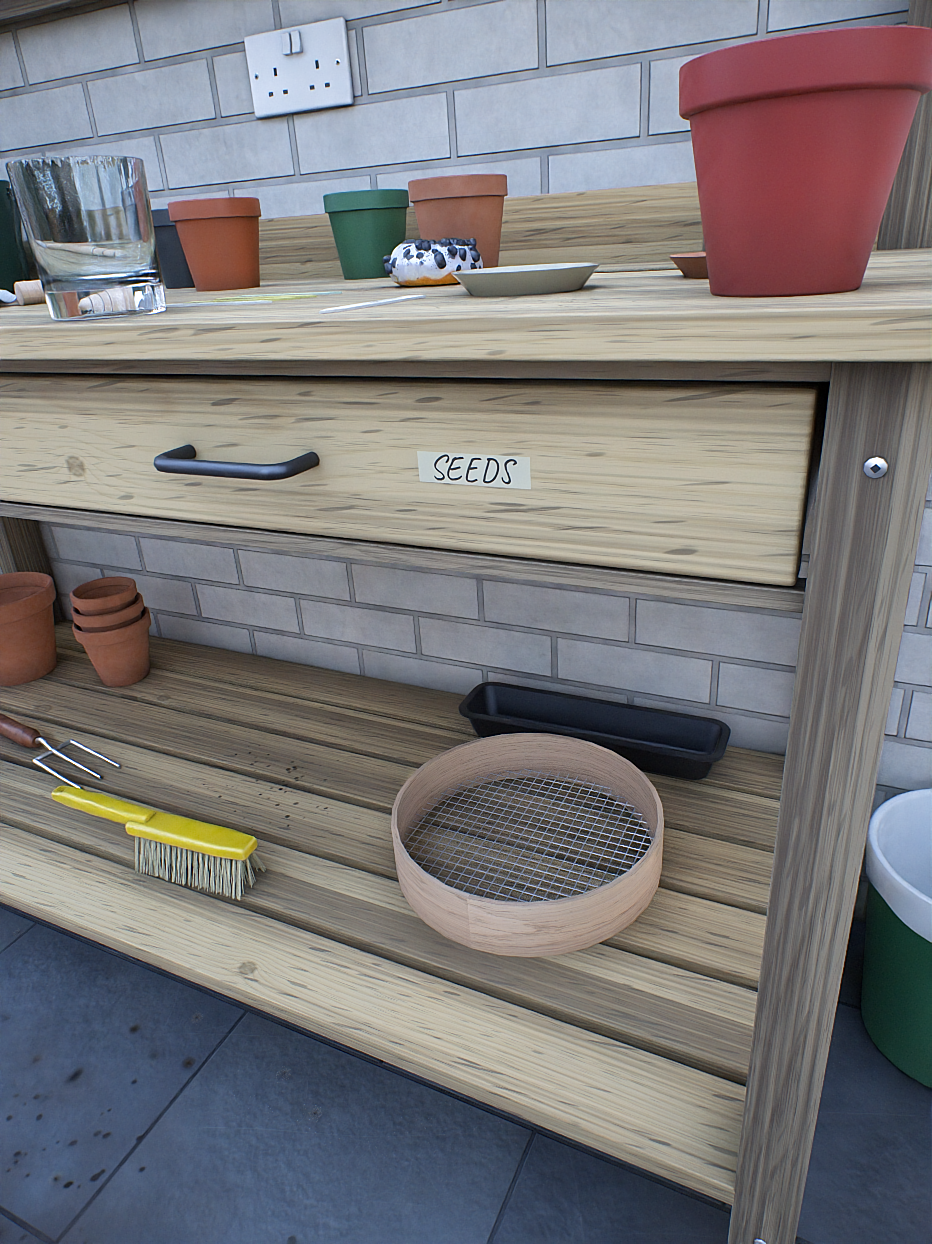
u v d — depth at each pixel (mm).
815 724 429
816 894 470
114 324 500
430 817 1012
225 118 1069
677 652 1095
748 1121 567
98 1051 1027
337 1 950
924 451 357
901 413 355
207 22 1027
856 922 1140
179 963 827
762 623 1028
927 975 852
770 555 412
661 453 415
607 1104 667
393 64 951
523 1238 807
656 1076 686
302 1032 1034
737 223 378
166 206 1162
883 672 403
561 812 1004
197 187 1128
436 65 931
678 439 408
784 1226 594
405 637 1289
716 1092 670
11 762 1205
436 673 1291
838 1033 988
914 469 361
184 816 1043
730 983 781
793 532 402
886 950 897
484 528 477
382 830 994
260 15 995
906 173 728
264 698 1305
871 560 384
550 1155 878
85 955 1171
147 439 565
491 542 479
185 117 1093
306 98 1002
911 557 376
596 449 429
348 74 970
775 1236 603
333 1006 769
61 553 1578
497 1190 849
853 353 336
